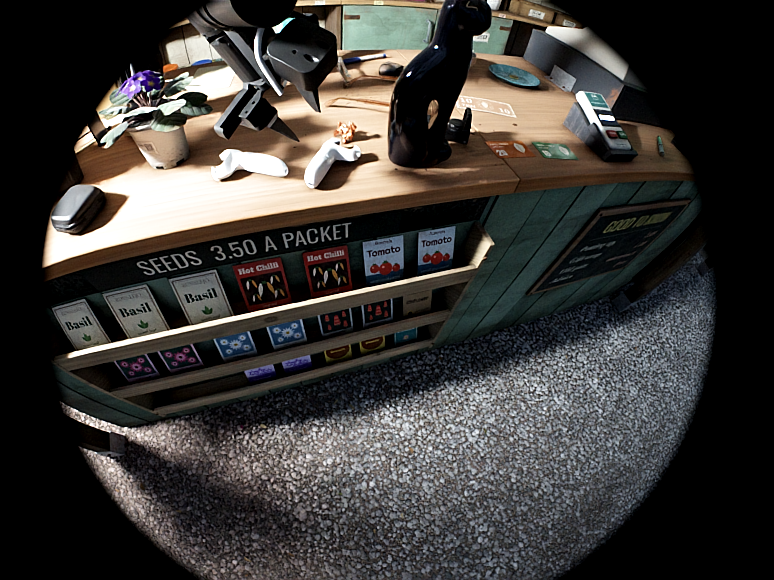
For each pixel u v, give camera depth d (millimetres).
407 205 447
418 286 599
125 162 424
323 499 953
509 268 819
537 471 1051
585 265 952
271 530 884
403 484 1003
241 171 424
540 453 1088
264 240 440
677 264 1142
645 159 590
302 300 575
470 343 1325
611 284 1322
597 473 1051
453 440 1092
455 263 659
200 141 462
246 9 165
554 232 721
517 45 2090
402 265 583
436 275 588
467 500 986
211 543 835
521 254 770
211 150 449
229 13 166
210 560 806
